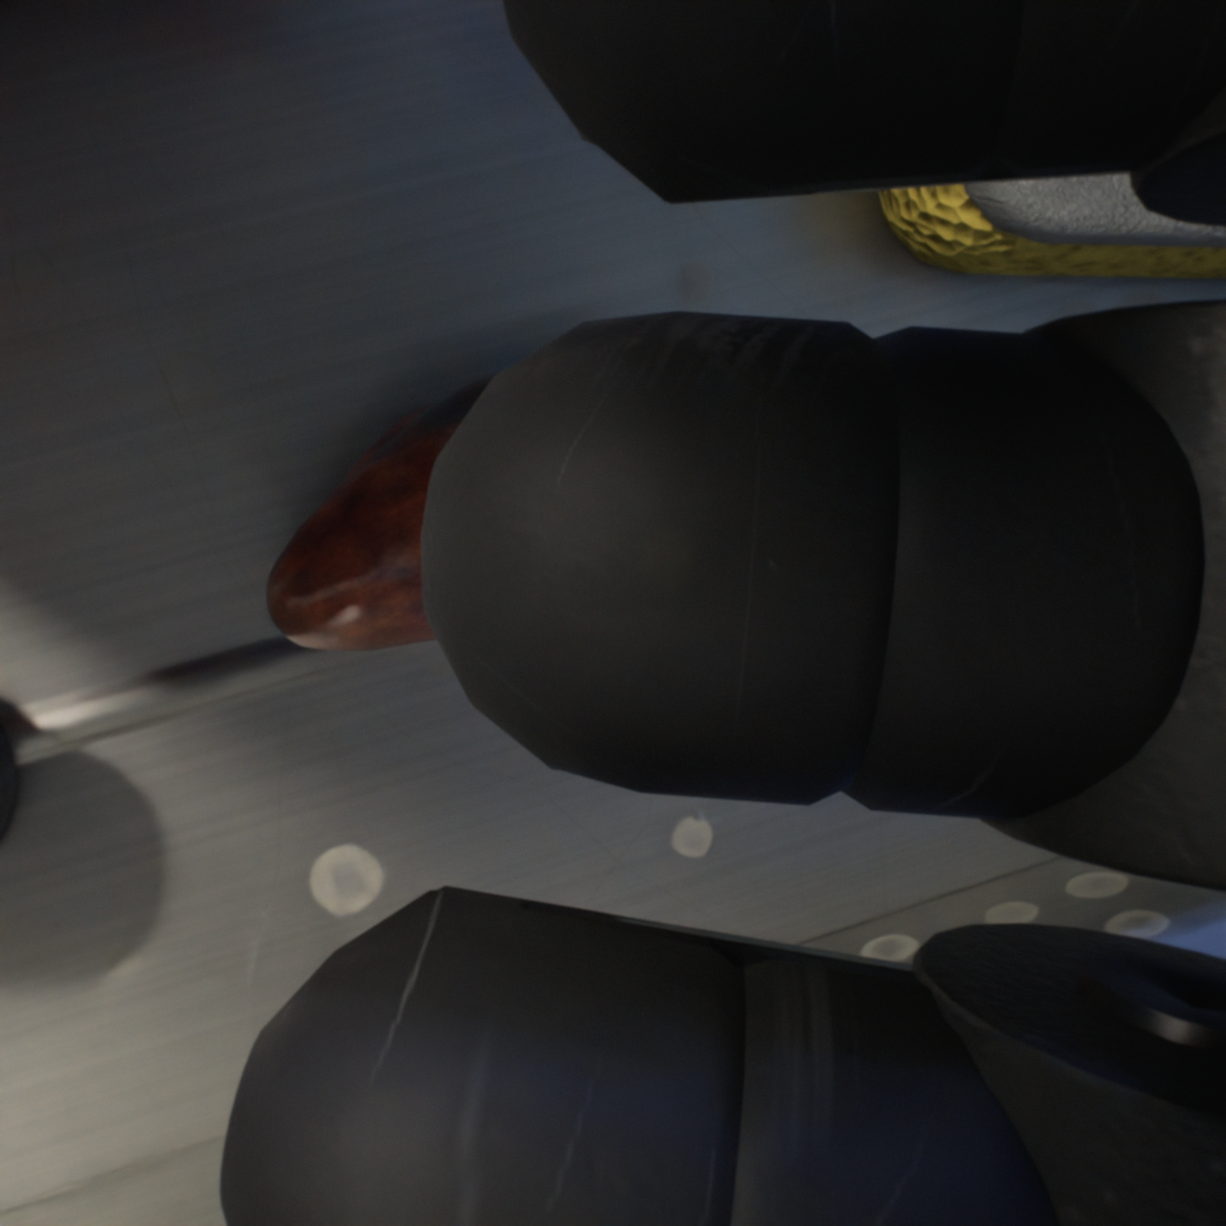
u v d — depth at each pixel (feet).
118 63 0.521
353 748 0.576
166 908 0.570
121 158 0.526
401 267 0.552
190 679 0.553
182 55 0.525
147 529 0.547
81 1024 0.569
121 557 0.546
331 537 0.473
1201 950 0.538
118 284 0.532
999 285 0.604
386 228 0.549
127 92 0.523
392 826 0.584
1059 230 0.498
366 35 0.537
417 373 0.559
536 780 0.594
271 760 0.570
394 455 0.485
